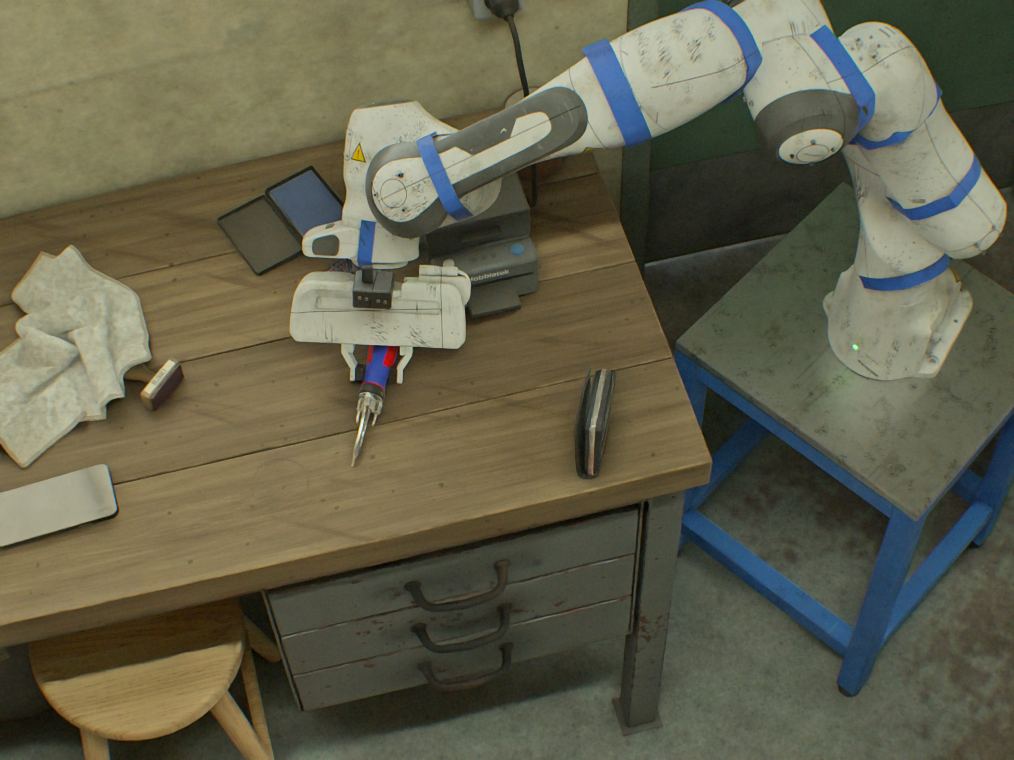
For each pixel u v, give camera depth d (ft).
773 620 8.719
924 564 8.362
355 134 6.163
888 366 7.258
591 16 7.124
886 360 7.235
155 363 6.679
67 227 7.101
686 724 8.409
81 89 6.720
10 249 7.046
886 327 7.088
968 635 8.616
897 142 5.913
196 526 6.252
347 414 6.514
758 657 8.603
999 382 7.285
